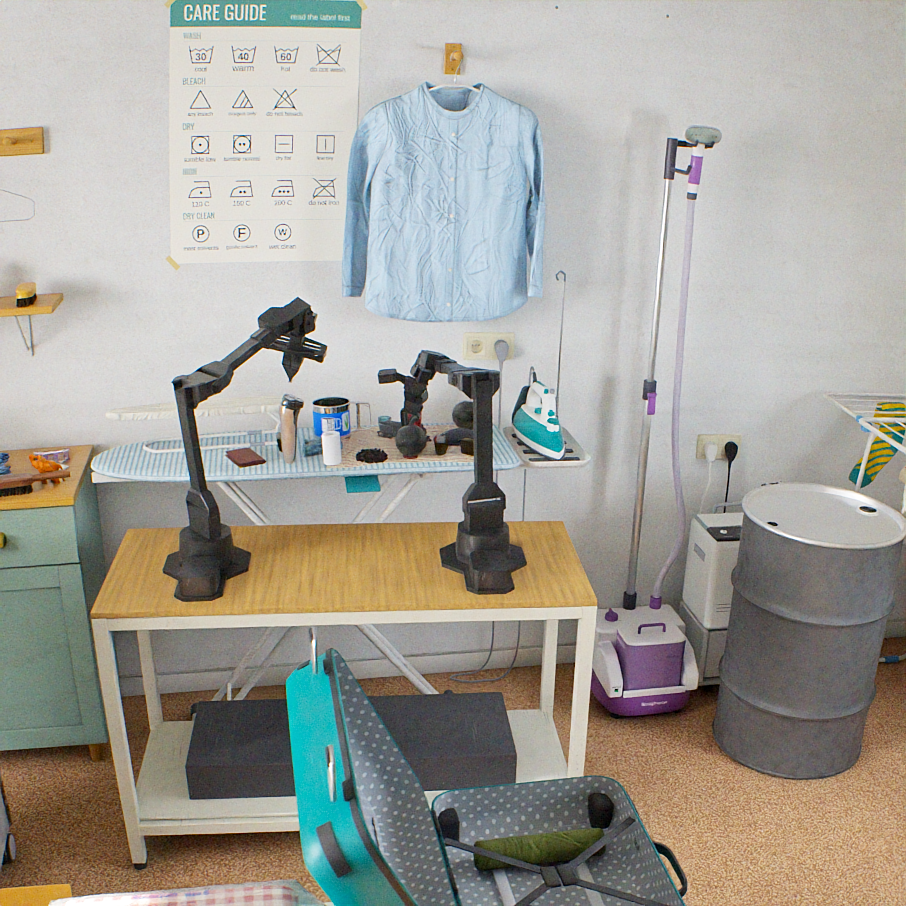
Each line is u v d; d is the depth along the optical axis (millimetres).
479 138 2806
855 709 3187
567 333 3238
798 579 2976
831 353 3512
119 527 3106
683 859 2882
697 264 3249
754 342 3420
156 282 2825
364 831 1415
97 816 2810
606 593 3687
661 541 3656
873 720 3574
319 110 2741
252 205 2807
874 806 3149
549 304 3181
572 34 2831
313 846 1422
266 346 2449
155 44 2535
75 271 2742
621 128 2994
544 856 1980
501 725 2913
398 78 2762
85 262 2740
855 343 3519
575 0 2787
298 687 1744
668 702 3445
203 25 2548
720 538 3384
